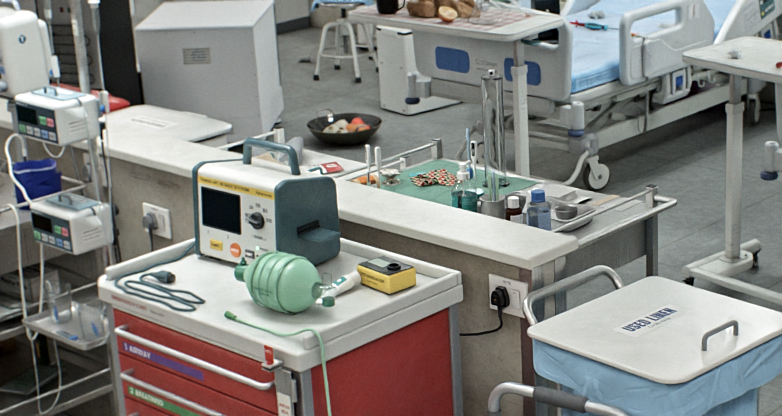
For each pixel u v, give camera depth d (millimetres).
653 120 7640
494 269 3761
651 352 3399
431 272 3732
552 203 4260
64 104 3980
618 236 4218
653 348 3419
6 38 4416
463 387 3947
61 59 7387
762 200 7169
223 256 3840
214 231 3841
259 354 3420
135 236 4706
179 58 7943
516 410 3846
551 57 6804
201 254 3895
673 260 6470
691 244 6645
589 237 3960
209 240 3859
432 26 6568
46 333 4212
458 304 3875
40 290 4713
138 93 7678
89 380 4850
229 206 3789
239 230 3785
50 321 4316
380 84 8819
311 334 3355
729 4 7904
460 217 3926
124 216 4714
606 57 7166
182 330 3604
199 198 3850
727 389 3396
